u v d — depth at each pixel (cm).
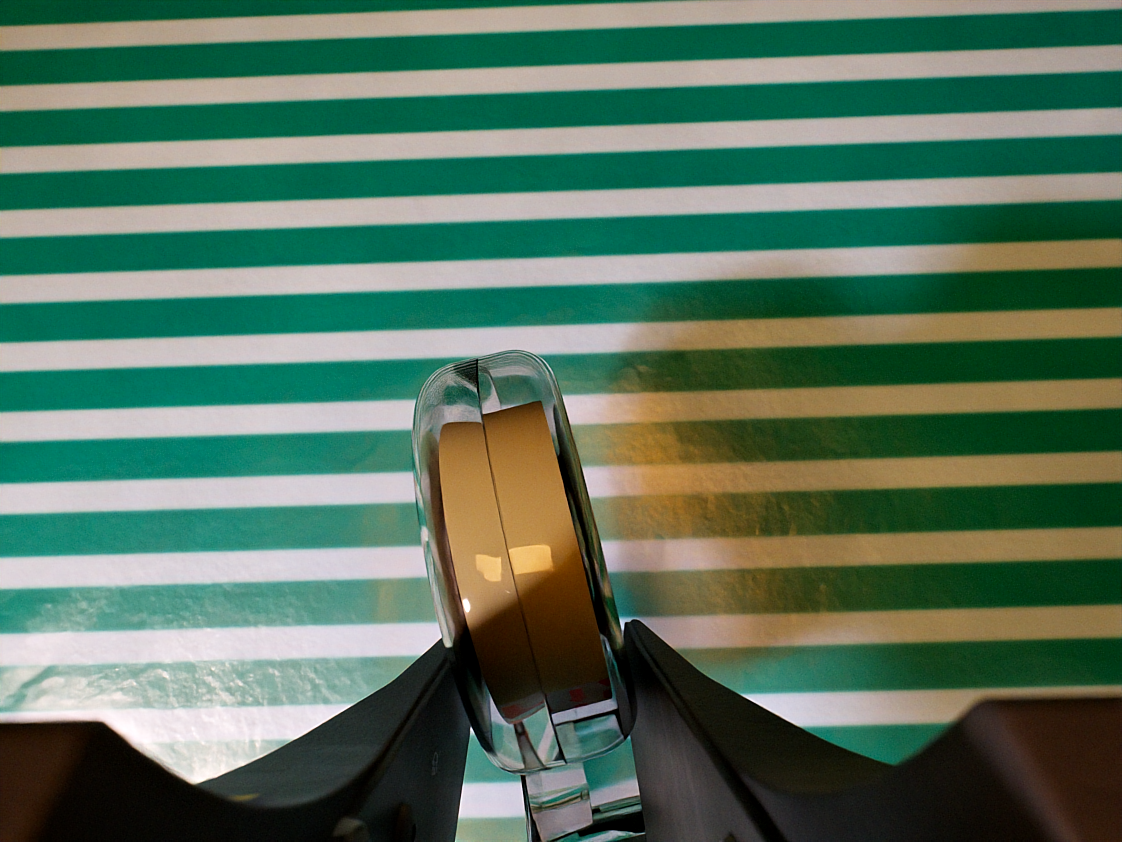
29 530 21.4
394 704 9.2
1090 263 22.1
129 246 22.7
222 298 22.4
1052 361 21.6
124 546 21.3
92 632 20.9
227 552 21.2
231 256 22.6
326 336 22.2
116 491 21.5
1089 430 21.3
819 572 20.8
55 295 22.5
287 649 20.7
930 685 20.3
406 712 8.9
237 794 6.1
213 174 23.1
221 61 23.7
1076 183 22.5
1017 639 20.4
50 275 22.6
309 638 20.8
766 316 22.0
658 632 20.6
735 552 20.9
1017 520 20.9
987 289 22.0
